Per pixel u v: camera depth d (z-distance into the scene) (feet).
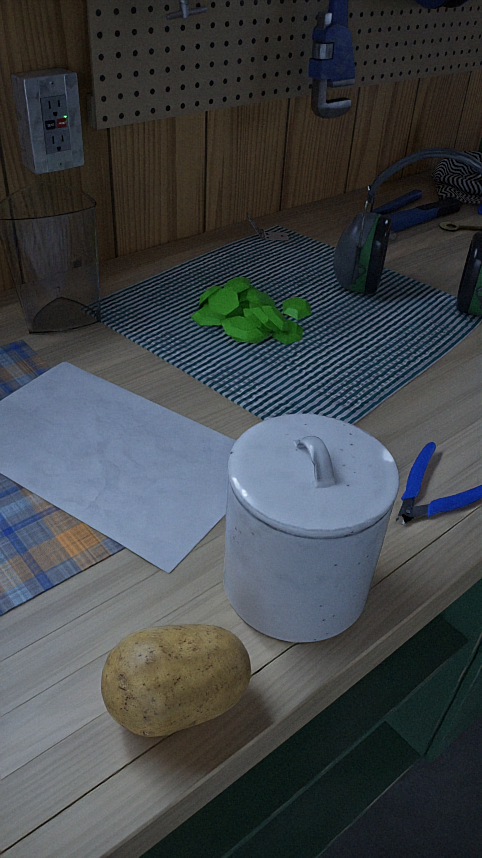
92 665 1.670
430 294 3.240
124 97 2.889
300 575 1.565
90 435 2.326
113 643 1.721
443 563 1.975
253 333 2.802
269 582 1.616
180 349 2.766
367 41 3.602
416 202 4.193
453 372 2.748
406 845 4.037
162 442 2.324
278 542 1.519
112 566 1.911
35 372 2.602
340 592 1.629
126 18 2.708
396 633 1.820
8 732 1.526
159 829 1.451
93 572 1.892
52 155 2.770
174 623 1.777
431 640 3.358
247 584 1.681
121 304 3.025
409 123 4.311
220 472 2.224
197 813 2.679
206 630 1.530
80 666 1.666
